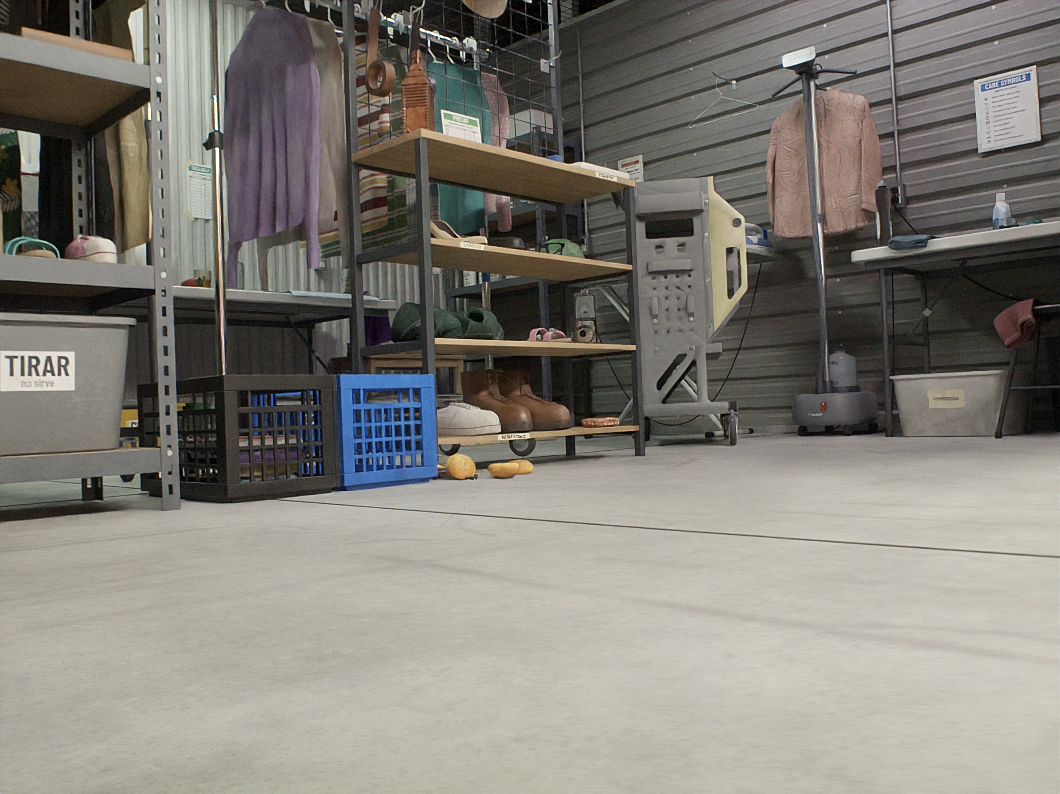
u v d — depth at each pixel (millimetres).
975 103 3853
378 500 1811
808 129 3976
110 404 1730
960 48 3909
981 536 1051
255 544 1237
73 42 1680
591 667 592
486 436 2505
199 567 1058
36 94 1847
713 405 3488
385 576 957
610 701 522
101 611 824
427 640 680
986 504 1345
